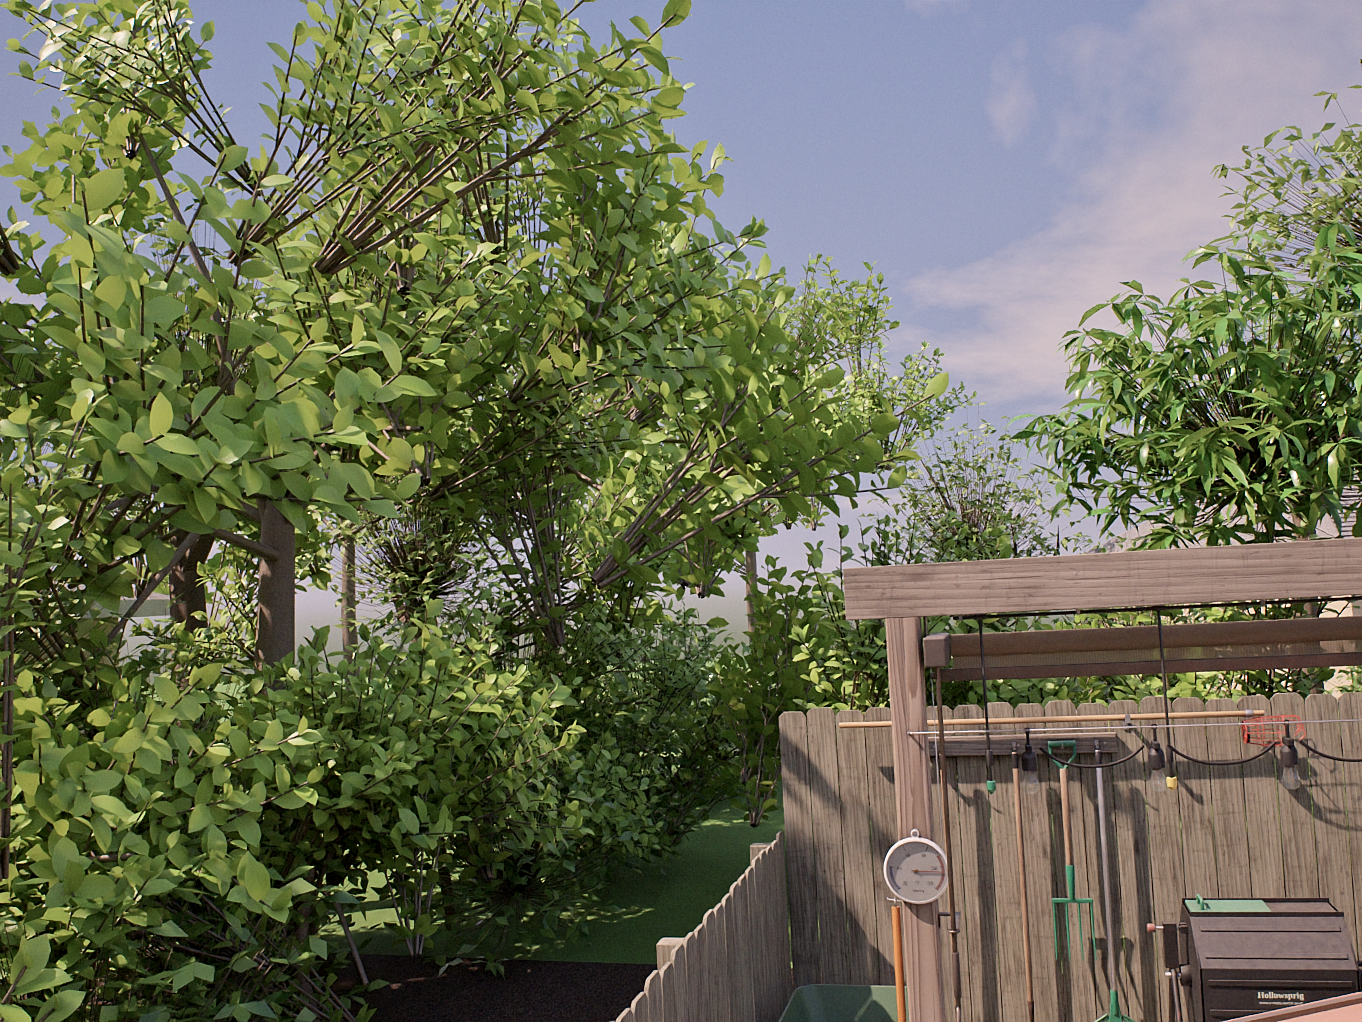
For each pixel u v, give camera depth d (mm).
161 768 4953
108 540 6270
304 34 5748
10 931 3965
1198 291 6985
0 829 4034
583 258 7457
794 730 5892
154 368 5454
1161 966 5379
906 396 7590
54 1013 2955
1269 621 2959
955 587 3064
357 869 6727
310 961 4325
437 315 6841
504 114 6154
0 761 4617
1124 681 6886
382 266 7574
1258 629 2951
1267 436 5763
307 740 4854
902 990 3047
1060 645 3074
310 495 5674
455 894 7550
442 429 7108
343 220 6568
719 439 7595
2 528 5292
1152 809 5435
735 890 4767
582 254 7598
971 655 3148
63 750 4367
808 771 5861
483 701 7257
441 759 6709
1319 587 2838
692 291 8361
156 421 4931
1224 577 2896
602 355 8087
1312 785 5265
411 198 6730
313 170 6441
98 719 4756
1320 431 6640
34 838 4439
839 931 5770
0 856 4011
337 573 14556
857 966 5736
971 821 5643
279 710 5727
